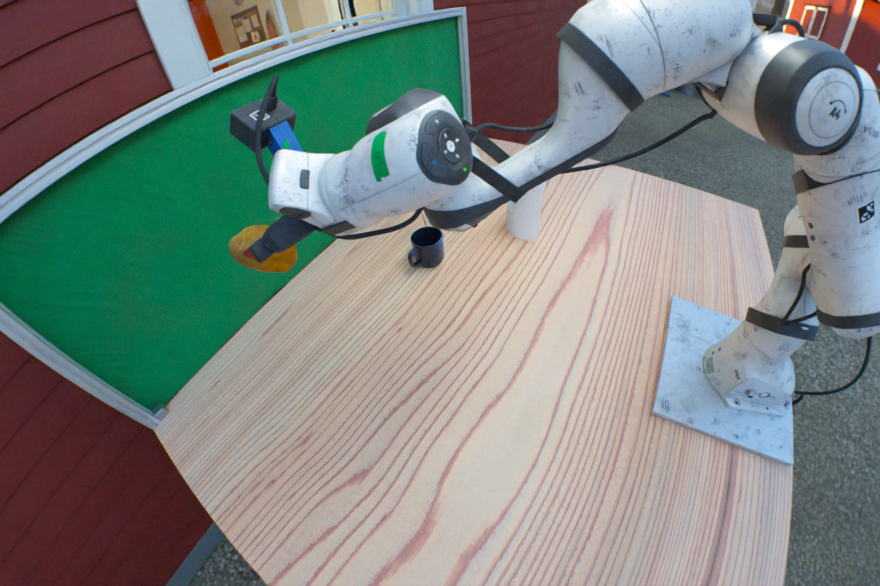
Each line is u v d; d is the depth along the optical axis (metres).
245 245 0.473
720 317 0.667
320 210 0.317
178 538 0.878
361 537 0.456
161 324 0.585
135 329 0.533
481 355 0.688
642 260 0.840
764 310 0.438
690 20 0.194
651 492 0.460
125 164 0.436
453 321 0.756
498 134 2.424
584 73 0.253
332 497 0.504
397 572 0.417
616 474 0.492
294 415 0.616
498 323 0.742
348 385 0.660
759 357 0.457
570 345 0.684
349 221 0.329
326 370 0.688
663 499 0.448
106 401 0.474
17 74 0.297
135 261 0.505
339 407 0.626
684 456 0.491
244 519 0.469
